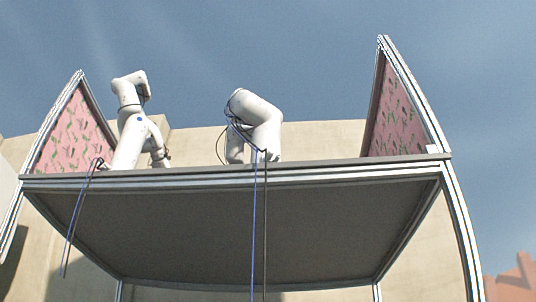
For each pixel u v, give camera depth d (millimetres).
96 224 1147
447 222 2565
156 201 979
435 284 2187
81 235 1263
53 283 2095
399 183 896
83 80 1431
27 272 2136
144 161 3026
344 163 825
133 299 2317
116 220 1102
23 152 3381
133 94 1149
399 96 1234
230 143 1395
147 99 1381
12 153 3412
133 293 2356
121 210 1037
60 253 2326
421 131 1031
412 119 1111
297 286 1631
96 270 2234
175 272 1540
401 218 1070
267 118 1031
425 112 944
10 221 805
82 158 1493
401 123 1242
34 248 2338
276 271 1472
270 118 1031
